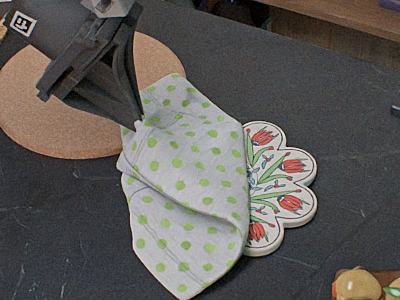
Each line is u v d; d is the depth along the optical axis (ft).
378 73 3.364
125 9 2.406
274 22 6.330
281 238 2.794
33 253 2.805
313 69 3.383
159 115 3.006
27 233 2.861
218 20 3.595
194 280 2.685
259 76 3.360
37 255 2.800
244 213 2.753
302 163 3.003
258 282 2.719
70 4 2.623
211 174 2.823
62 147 3.079
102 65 2.719
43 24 2.600
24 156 3.096
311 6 5.180
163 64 3.367
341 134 3.145
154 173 2.801
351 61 3.413
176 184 2.781
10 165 3.067
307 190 2.921
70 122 3.162
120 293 2.698
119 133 3.121
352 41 6.128
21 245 2.828
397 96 3.216
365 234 2.838
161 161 2.800
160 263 2.737
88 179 3.018
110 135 3.115
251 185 2.940
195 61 3.424
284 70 3.381
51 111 3.203
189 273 2.700
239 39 3.511
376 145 3.106
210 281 2.672
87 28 2.554
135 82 2.803
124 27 2.596
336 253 2.788
